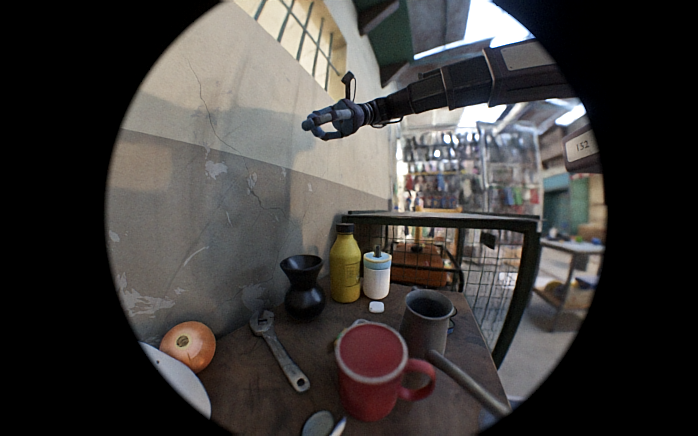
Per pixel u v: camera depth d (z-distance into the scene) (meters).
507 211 1.851
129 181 0.090
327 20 0.473
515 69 0.129
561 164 2.722
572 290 0.545
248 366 0.139
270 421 0.078
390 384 0.088
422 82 0.254
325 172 0.537
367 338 0.139
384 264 0.339
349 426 0.084
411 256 0.804
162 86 0.099
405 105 0.295
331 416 0.089
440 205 2.384
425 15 1.472
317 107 0.460
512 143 1.734
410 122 3.190
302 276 0.240
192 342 0.104
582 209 1.975
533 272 0.300
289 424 0.079
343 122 0.290
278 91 0.304
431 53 2.242
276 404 0.098
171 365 0.071
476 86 0.188
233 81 0.198
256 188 0.290
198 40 0.114
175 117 0.129
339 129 0.311
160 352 0.069
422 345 0.161
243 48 0.190
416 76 3.021
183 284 0.153
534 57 0.103
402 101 0.291
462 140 2.242
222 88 0.184
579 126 1.800
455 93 0.220
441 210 1.797
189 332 0.110
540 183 1.540
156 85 0.091
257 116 0.267
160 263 0.126
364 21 0.727
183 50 0.103
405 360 0.105
